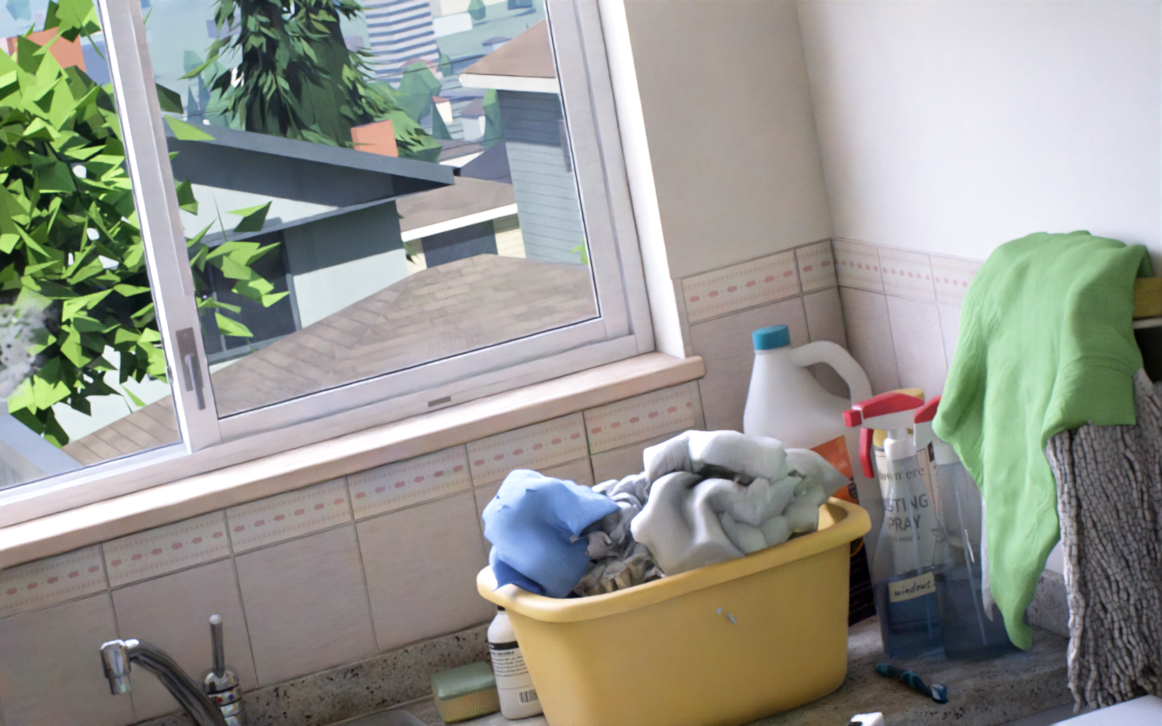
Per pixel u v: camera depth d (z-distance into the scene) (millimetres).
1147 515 3369
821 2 4163
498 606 3983
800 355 4136
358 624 4156
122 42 4131
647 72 4199
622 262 4312
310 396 4232
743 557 3691
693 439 3759
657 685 3705
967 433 3675
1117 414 3346
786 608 3737
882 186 4100
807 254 4266
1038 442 3482
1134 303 3405
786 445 4098
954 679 3751
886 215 4107
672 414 4238
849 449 4081
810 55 4233
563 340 4310
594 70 4279
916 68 3932
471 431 4154
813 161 4266
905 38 3944
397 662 4159
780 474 3704
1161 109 3381
